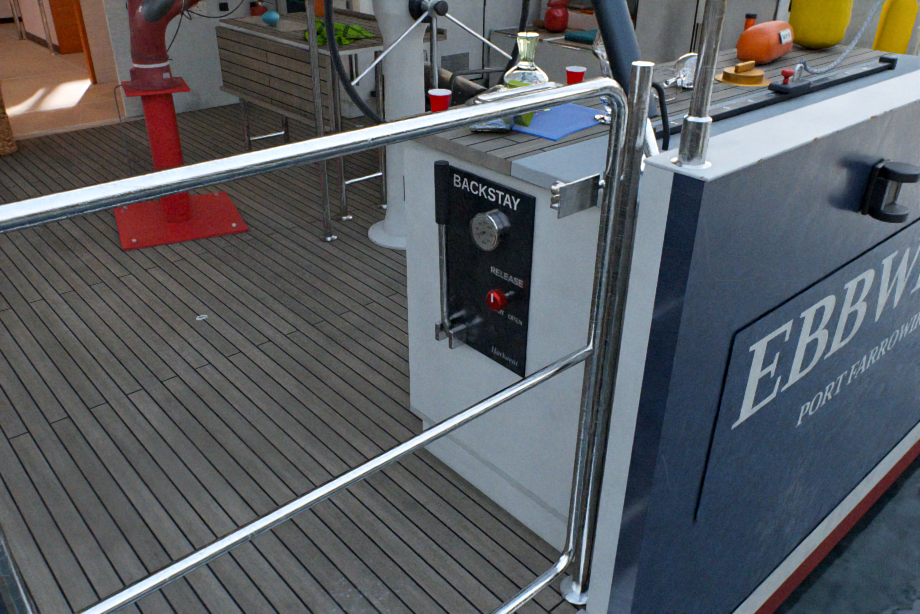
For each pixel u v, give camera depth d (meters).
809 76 2.083
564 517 1.644
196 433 2.049
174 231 3.212
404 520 1.778
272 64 3.312
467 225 1.568
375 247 3.128
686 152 1.066
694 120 1.043
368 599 1.579
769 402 1.527
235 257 3.025
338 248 3.114
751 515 1.741
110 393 2.205
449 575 1.637
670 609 1.603
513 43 5.149
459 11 5.061
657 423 1.242
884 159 1.468
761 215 1.193
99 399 2.178
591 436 1.396
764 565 1.980
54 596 1.573
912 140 1.536
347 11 3.808
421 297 1.792
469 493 1.861
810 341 1.558
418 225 1.709
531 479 1.691
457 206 1.573
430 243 1.696
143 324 2.554
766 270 1.285
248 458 1.963
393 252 3.088
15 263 2.950
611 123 1.092
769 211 1.207
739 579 1.871
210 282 2.831
